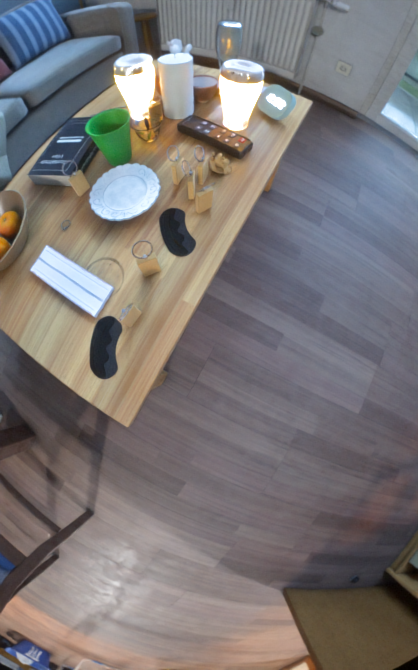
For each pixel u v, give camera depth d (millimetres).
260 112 504
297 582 543
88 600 482
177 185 440
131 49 859
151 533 624
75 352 366
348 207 928
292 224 896
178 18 821
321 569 558
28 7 377
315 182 953
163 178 444
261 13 660
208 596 533
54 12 511
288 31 713
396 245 893
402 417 722
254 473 689
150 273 391
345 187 955
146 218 422
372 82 815
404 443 694
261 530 630
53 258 393
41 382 745
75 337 372
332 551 584
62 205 431
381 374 765
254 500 664
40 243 411
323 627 251
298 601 435
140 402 351
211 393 753
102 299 377
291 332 801
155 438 715
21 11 369
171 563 587
